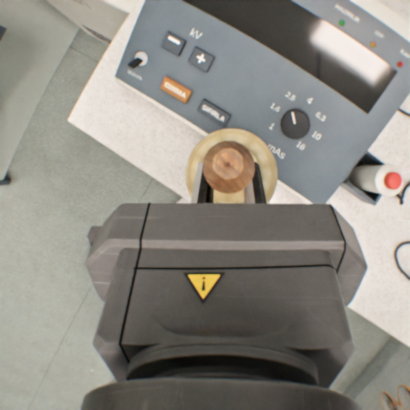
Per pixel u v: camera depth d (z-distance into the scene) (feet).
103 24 2.813
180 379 0.209
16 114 4.071
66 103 4.542
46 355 5.134
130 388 0.216
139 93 1.662
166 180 1.808
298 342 0.284
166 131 1.776
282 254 0.373
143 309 0.324
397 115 1.602
